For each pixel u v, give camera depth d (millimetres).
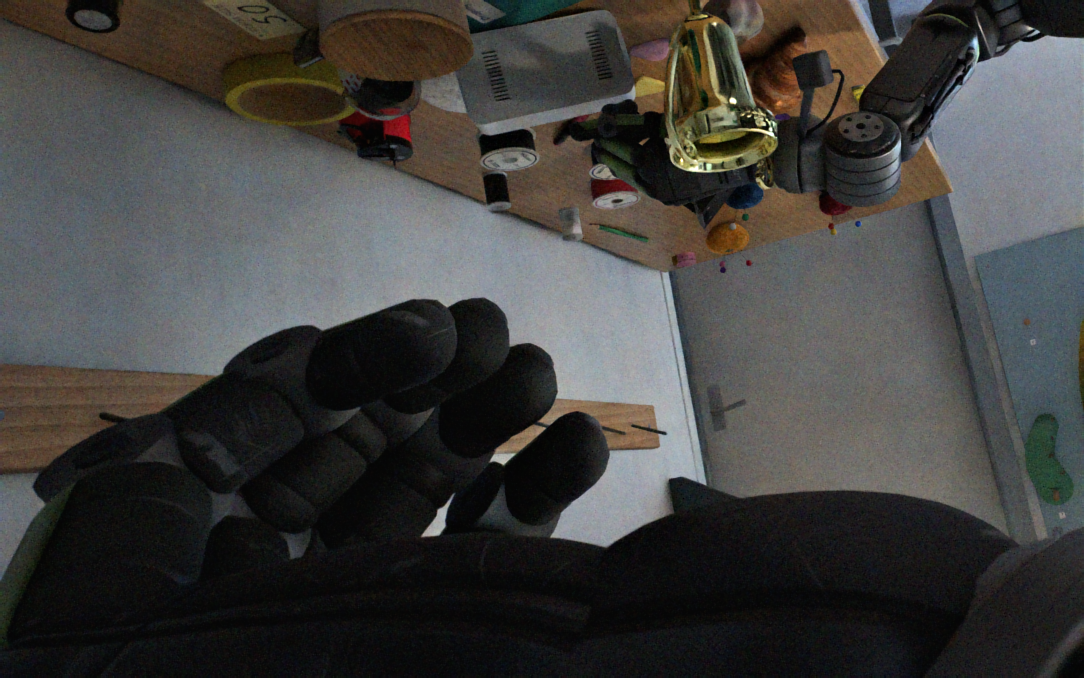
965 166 2999
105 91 804
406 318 139
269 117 891
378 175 1090
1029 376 2817
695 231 1579
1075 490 2730
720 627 67
